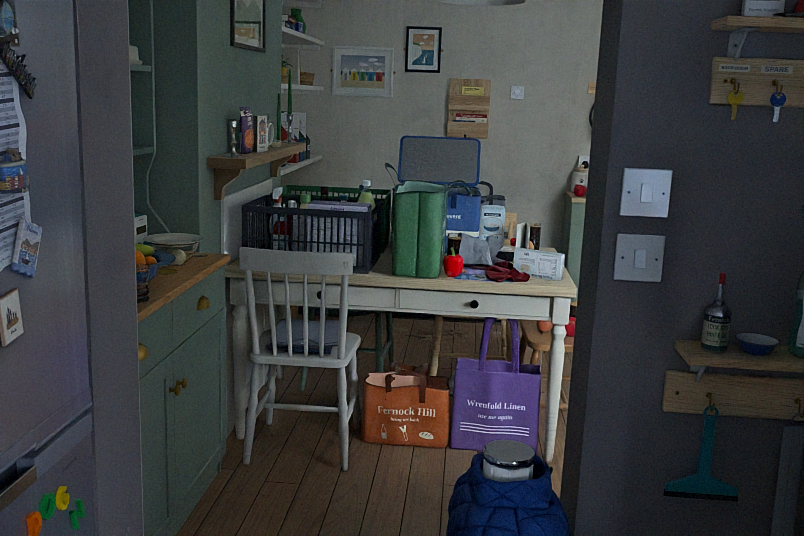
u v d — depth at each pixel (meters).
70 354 1.393
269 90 3.895
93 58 1.556
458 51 5.472
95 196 1.597
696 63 1.405
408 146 3.985
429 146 3.980
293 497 2.955
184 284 2.496
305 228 3.214
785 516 1.514
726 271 1.473
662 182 1.442
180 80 2.873
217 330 2.938
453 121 5.548
